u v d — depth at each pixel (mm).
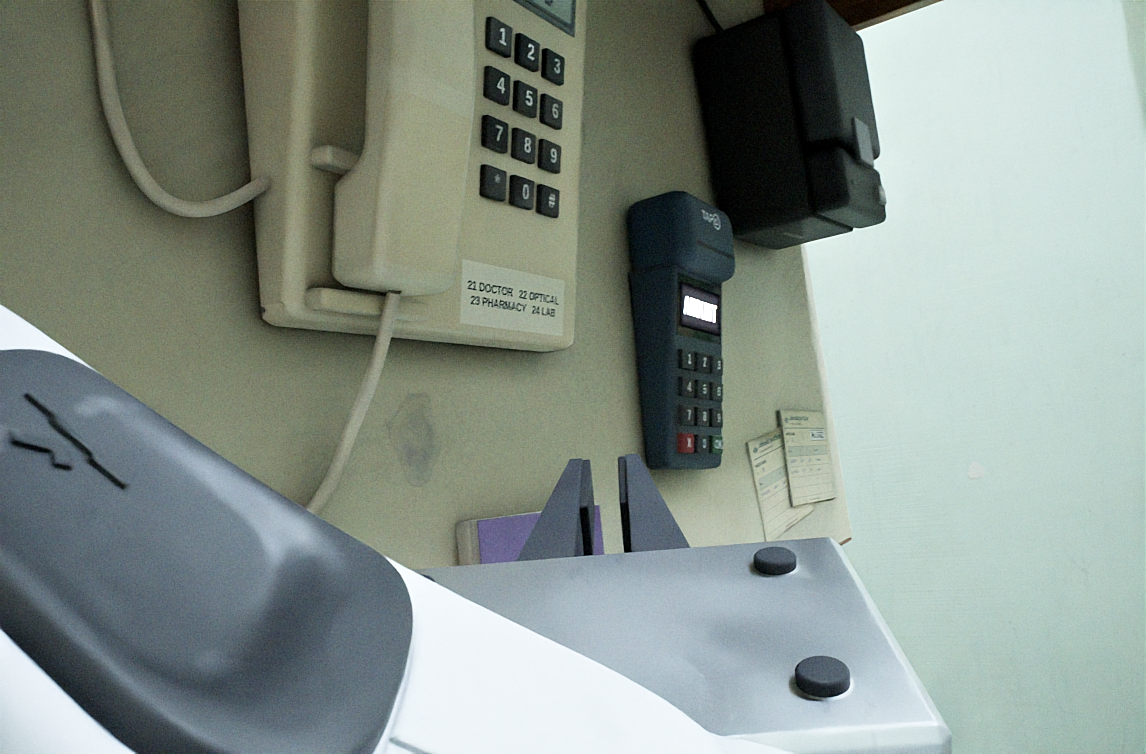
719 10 852
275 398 370
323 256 364
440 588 63
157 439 57
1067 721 1769
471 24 372
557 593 132
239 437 353
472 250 439
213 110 365
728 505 709
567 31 499
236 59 379
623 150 651
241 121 376
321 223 363
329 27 363
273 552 56
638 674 110
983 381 1830
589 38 634
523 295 473
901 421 1918
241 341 360
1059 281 1752
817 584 127
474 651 58
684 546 175
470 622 61
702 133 775
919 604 1911
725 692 104
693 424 619
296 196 355
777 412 823
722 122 761
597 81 634
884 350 1932
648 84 702
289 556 57
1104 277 1712
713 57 764
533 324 481
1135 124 1678
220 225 360
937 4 1854
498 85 446
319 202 362
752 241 797
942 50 1852
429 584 63
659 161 697
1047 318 1765
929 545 1896
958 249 1848
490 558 443
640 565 138
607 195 622
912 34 1882
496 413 487
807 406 891
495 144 446
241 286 364
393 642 52
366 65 380
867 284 1947
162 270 336
